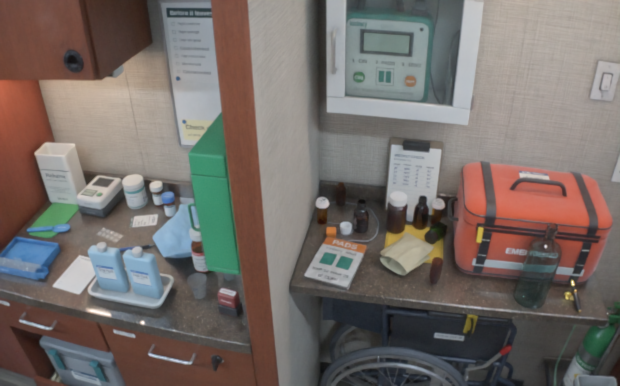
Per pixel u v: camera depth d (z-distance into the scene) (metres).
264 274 1.118
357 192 1.651
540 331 1.851
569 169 1.457
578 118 1.362
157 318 1.351
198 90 1.570
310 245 1.485
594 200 1.254
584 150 1.411
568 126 1.383
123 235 1.645
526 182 1.326
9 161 1.593
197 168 1.016
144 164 1.799
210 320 1.347
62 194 1.774
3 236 1.595
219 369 1.402
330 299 1.734
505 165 1.400
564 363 1.915
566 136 1.401
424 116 1.272
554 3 1.204
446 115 1.257
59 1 1.147
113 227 1.682
